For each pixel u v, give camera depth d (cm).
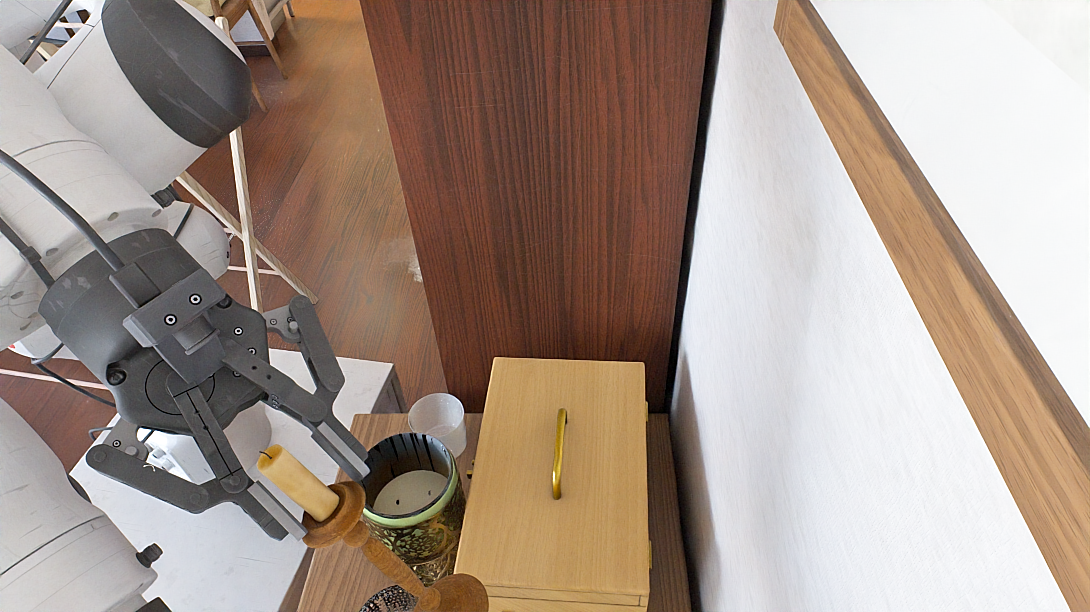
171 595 86.3
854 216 30.8
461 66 61.7
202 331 30.6
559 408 74.5
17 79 34.9
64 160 33.8
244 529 92.5
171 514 94.6
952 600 22.8
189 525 93.3
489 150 67.6
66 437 190.8
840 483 32.7
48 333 72.9
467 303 82.4
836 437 33.2
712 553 65.8
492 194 71.3
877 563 28.7
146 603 39.2
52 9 51.6
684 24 58.5
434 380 200.0
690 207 77.5
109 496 97.1
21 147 32.9
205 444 34.3
